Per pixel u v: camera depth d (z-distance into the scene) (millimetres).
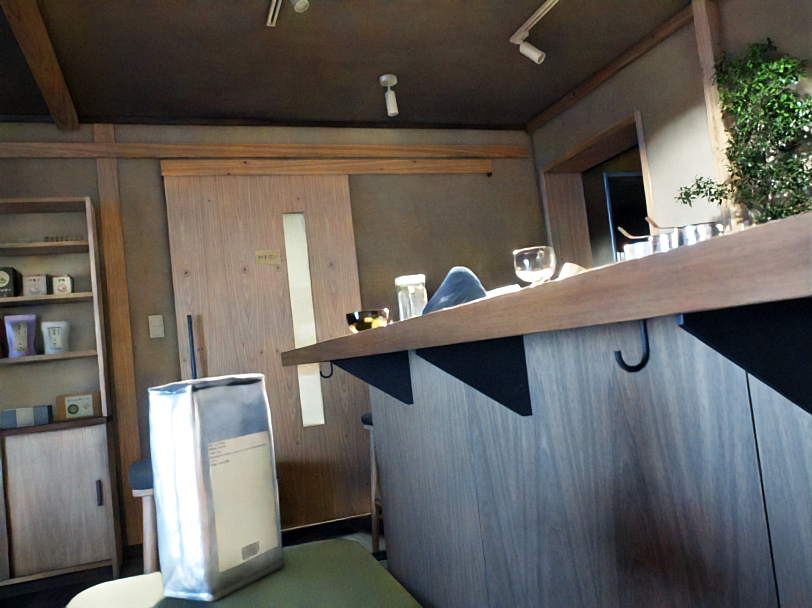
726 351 545
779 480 706
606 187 4723
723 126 2926
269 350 3783
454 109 4099
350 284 3980
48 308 3455
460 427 1494
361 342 1287
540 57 3120
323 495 3808
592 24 3178
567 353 1065
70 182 3556
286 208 3893
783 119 2552
